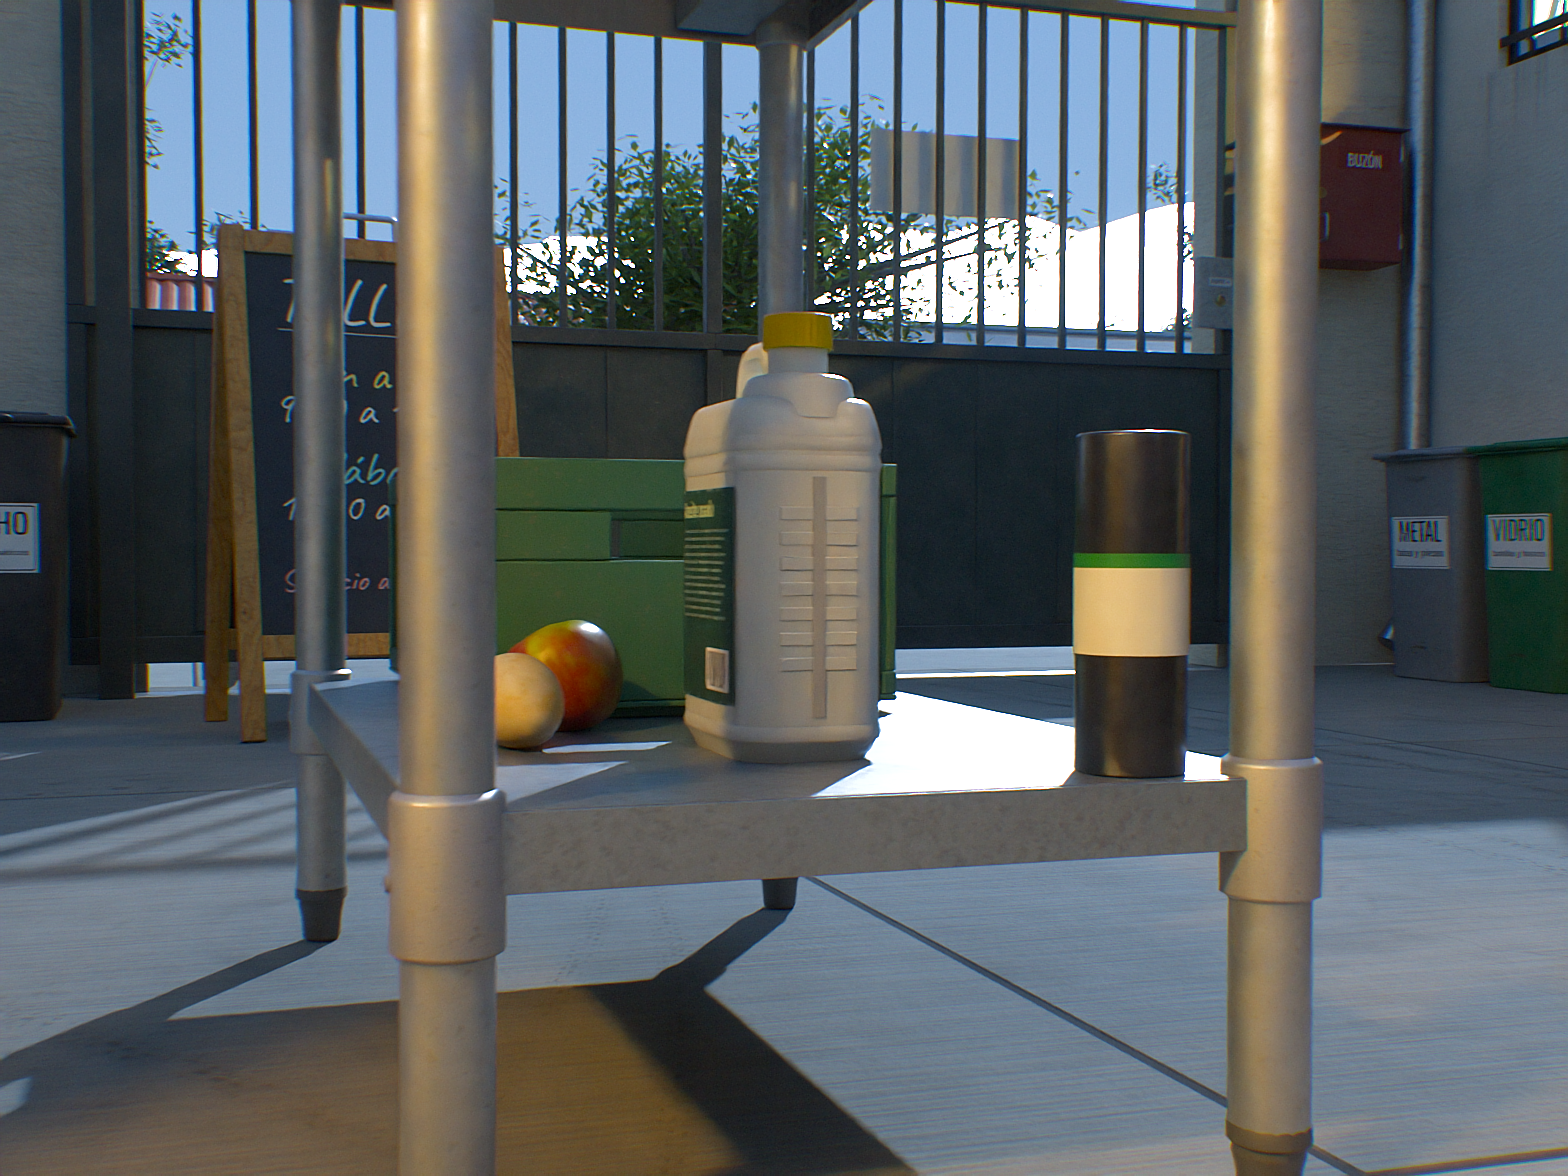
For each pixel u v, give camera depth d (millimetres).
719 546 925
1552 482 3983
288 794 2346
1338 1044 1176
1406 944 1473
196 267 3928
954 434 4531
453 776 728
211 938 1487
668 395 4287
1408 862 1857
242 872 1786
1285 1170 865
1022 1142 980
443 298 722
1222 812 855
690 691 980
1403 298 4975
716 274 4300
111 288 3770
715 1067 1118
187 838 1995
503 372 3272
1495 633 4174
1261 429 856
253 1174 931
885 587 1196
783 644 899
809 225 4384
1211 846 854
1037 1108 1039
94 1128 1005
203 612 3954
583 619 1126
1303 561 857
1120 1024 1221
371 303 3191
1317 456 4948
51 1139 987
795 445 898
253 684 2967
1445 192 4933
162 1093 1068
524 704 943
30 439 3282
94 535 3882
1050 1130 1000
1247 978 866
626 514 1531
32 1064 1129
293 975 1358
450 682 727
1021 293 4574
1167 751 855
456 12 721
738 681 908
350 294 3177
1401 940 1488
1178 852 848
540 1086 1079
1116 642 853
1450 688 4160
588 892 1681
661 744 996
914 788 816
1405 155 4967
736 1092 1067
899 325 4468
